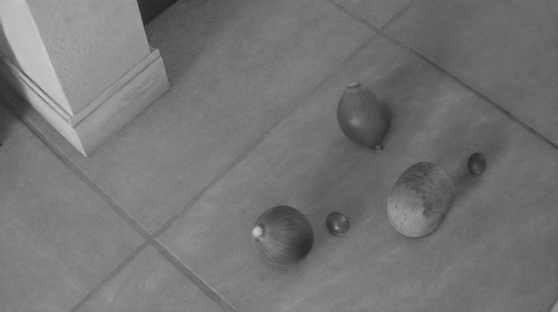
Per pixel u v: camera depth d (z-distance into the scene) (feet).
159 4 3.701
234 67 3.539
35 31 2.664
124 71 3.204
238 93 3.455
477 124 3.292
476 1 3.699
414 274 2.928
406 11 3.678
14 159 3.333
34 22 2.623
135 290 2.958
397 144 3.258
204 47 3.618
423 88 3.414
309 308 2.879
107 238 3.090
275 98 3.427
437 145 3.244
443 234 3.013
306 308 2.880
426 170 2.970
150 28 3.710
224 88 3.475
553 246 2.947
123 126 3.382
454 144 3.242
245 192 3.173
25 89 3.331
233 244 3.046
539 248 2.947
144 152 3.310
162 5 3.724
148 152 3.309
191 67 3.555
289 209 2.874
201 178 3.222
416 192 2.868
